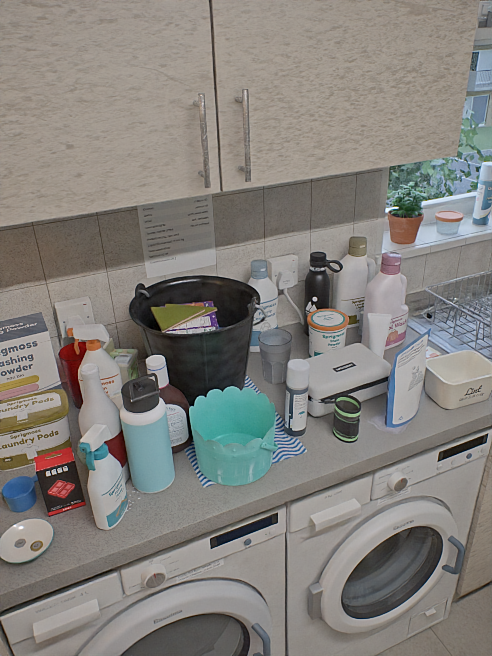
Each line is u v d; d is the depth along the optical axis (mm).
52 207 990
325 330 1450
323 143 1157
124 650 1129
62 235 1328
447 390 1300
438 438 1272
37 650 1090
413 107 1208
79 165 978
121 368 1386
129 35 921
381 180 1641
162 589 1178
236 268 1568
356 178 1601
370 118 1177
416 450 1257
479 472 1483
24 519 1084
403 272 1839
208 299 1442
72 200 999
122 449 1118
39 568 984
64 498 1081
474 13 1169
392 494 1359
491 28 1763
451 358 1395
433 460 1354
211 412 1241
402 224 1787
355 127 1171
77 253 1362
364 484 1281
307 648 1516
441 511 1420
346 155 1192
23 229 1286
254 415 1246
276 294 1539
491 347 1579
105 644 1110
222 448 1081
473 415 1312
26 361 1288
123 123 977
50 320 1409
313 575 1373
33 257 1323
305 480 1148
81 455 1239
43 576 970
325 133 1148
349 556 1333
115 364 1304
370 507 1346
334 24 1056
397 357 1186
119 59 930
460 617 1820
